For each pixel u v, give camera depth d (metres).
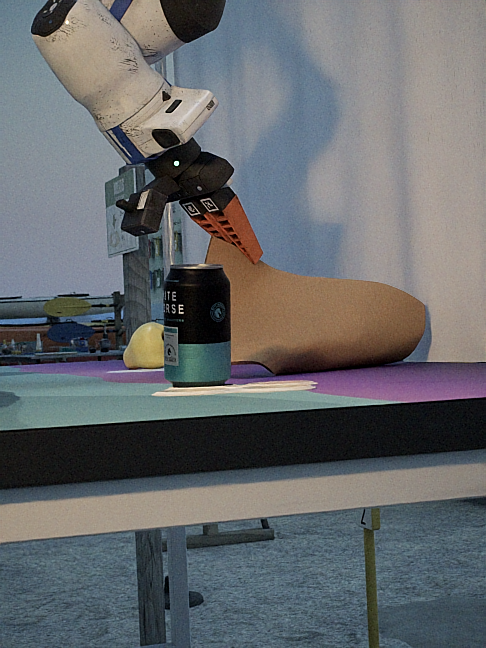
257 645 3.324
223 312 1.053
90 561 4.683
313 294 1.416
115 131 1.293
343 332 1.361
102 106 1.282
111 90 1.269
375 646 2.567
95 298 17.141
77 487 0.702
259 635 3.432
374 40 1.646
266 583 4.129
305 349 1.301
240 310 1.355
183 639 2.506
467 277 1.434
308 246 1.883
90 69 1.255
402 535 4.941
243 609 3.760
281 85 1.989
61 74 1.269
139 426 0.704
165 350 1.064
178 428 0.711
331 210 1.795
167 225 2.536
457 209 1.449
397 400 0.783
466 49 1.416
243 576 4.264
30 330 12.723
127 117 1.281
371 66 1.655
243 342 1.277
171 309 1.051
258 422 0.727
